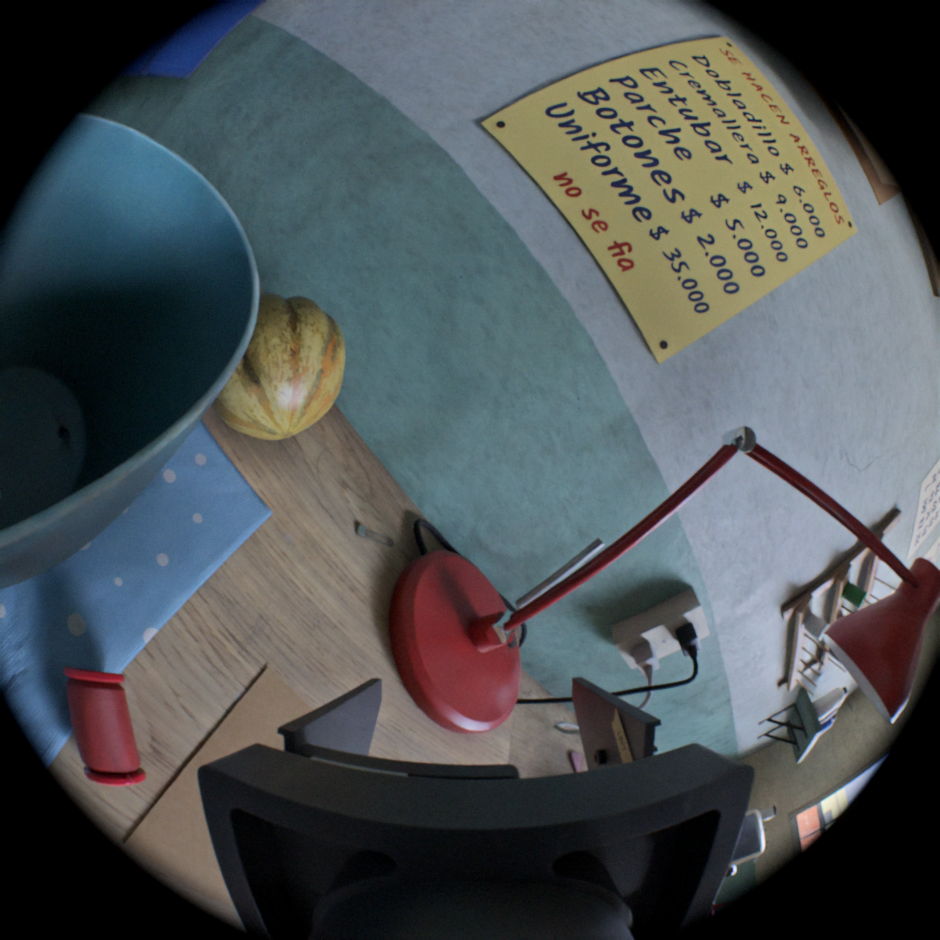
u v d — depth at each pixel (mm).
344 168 219
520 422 289
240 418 162
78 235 61
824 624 250
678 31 86
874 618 107
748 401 236
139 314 102
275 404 165
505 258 237
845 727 335
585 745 94
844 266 148
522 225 223
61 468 79
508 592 369
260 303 158
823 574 284
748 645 353
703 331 222
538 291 243
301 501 219
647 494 293
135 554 105
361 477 288
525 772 293
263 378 156
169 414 95
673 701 430
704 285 207
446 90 176
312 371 175
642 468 284
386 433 315
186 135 197
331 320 196
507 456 304
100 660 66
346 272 261
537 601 254
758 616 328
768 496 264
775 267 179
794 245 163
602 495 302
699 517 290
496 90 171
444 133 197
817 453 232
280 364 159
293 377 167
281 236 253
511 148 192
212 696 103
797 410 224
